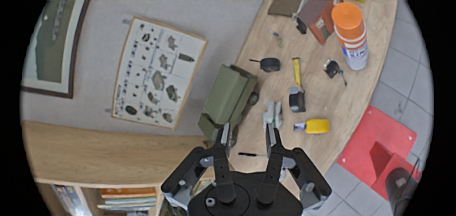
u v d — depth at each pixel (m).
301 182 0.115
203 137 0.921
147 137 0.691
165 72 0.597
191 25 0.598
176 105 0.683
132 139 0.624
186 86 0.663
